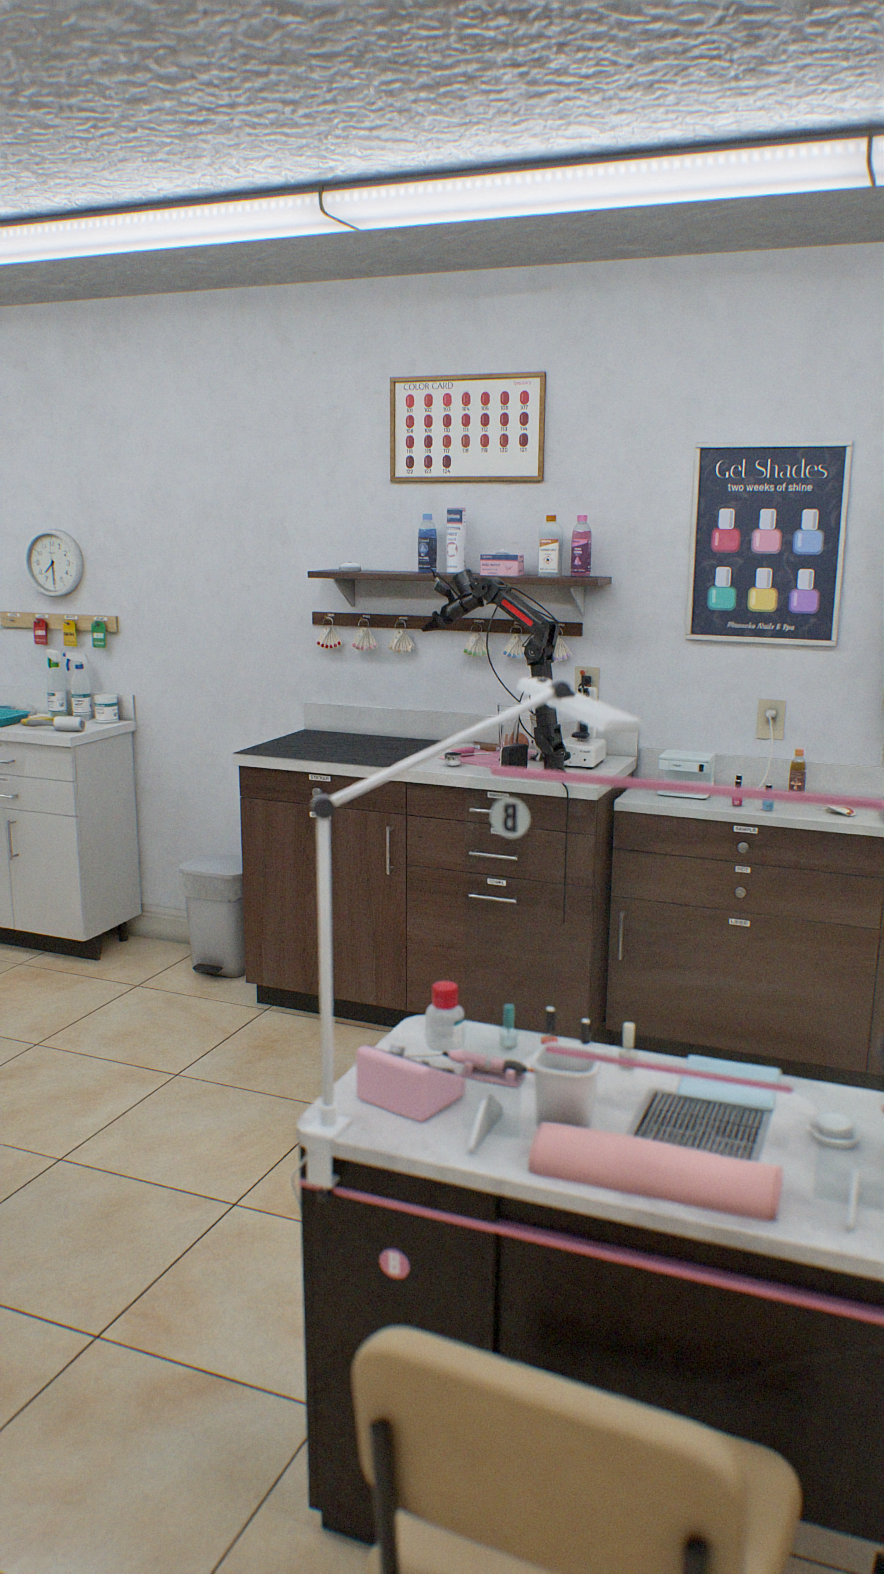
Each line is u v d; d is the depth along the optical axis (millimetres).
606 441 3707
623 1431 1131
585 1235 1688
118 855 4598
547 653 3545
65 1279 2652
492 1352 1772
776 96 2158
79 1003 4147
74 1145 3217
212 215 2903
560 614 3880
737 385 3527
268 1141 3247
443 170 2654
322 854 1695
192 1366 2386
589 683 3874
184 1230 2840
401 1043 2094
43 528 4585
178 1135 3274
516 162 2588
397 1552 1325
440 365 3856
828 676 3604
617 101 2195
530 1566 1354
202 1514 2027
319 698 4283
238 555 4285
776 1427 1637
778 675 3659
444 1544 1388
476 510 3914
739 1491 1099
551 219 3093
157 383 4264
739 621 3662
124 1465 2131
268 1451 2168
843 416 3435
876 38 1885
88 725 4492
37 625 4654
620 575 3779
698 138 2408
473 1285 1759
